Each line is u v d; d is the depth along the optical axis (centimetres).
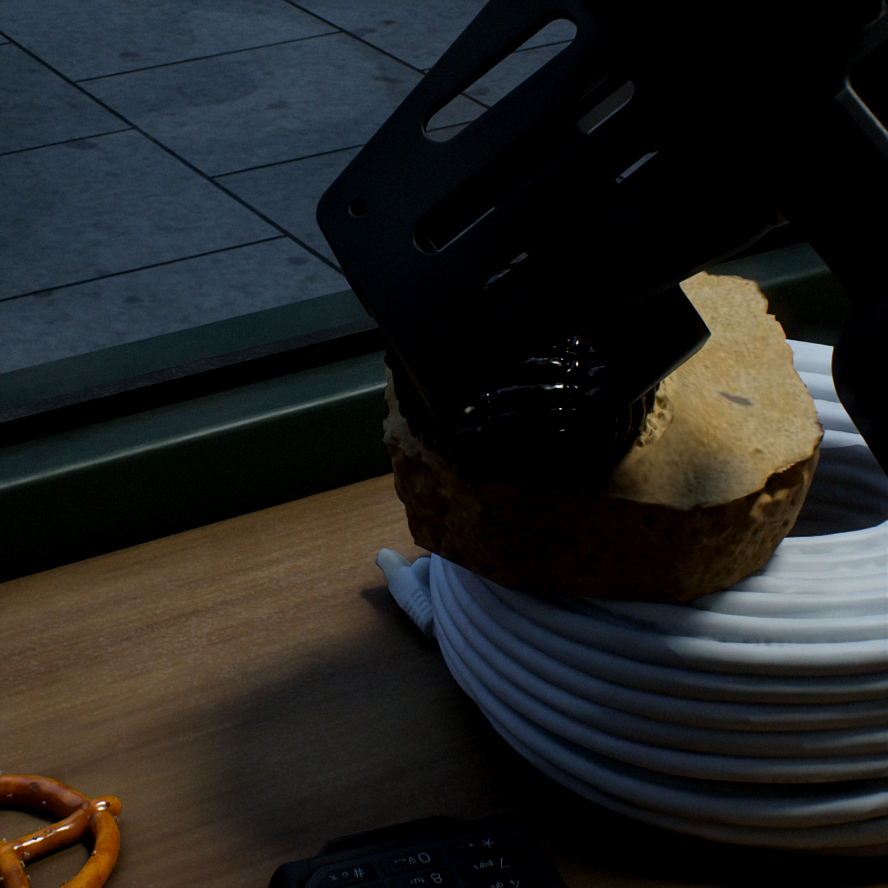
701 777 54.8
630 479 53.8
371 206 43.2
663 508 53.3
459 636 59.7
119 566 69.2
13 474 68.5
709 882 55.4
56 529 69.2
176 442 70.4
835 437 63.7
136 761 60.3
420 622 64.8
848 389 37.5
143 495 70.3
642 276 41.5
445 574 60.5
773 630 54.0
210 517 71.6
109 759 60.4
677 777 55.5
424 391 42.7
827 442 63.8
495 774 59.5
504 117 43.2
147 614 66.7
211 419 71.4
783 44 36.5
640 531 53.7
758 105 37.1
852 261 37.8
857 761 54.3
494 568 55.8
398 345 42.2
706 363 57.5
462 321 42.1
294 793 58.9
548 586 55.6
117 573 68.8
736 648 53.9
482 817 57.9
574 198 42.3
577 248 43.8
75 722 62.0
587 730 56.1
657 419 55.1
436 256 42.6
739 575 55.1
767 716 54.0
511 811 58.1
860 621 54.0
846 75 38.0
